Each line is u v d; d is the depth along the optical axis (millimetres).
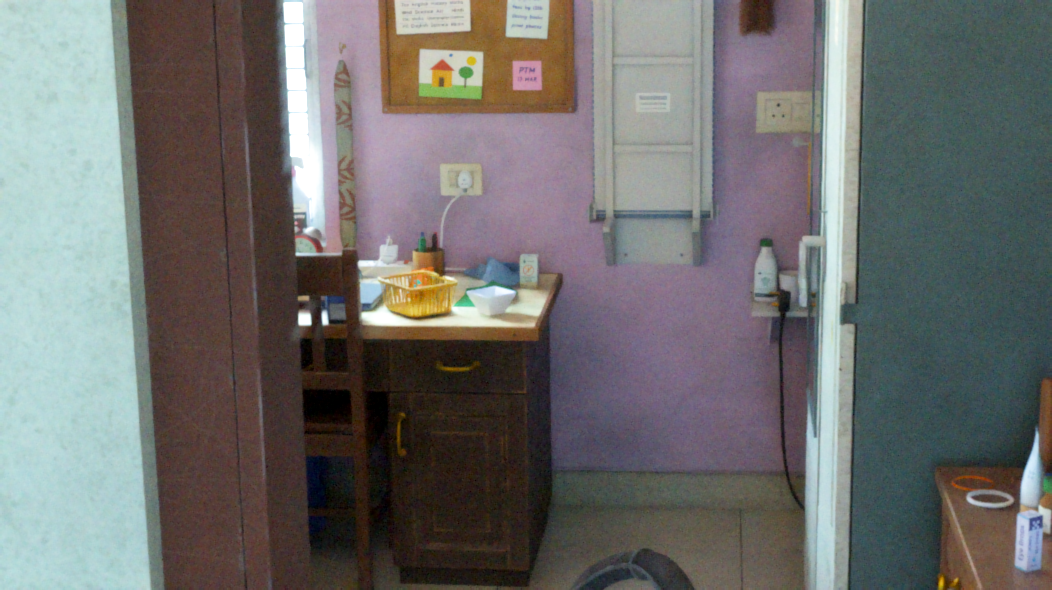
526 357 4129
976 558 2414
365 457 4133
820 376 3362
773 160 4611
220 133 730
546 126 4659
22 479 757
